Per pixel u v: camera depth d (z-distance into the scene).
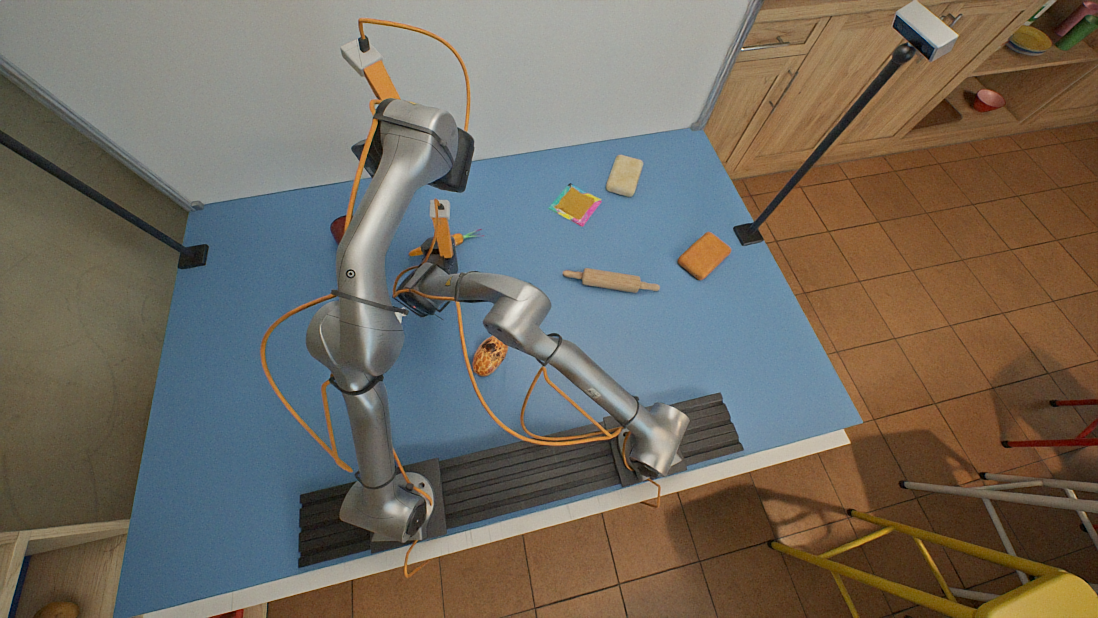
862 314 1.707
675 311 0.896
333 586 1.249
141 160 0.847
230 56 0.708
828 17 1.207
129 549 0.676
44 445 1.021
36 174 1.123
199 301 0.879
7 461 0.941
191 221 0.971
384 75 0.485
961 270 1.817
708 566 1.297
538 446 0.734
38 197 1.118
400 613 1.224
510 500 0.694
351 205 0.374
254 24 0.673
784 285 0.932
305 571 0.670
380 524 0.546
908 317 1.706
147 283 1.416
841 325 1.683
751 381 0.830
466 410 0.791
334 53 0.746
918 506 1.387
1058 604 0.733
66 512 1.039
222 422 0.770
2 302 0.991
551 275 0.928
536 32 0.799
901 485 1.406
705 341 0.867
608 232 0.985
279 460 0.743
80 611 0.890
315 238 0.957
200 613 0.643
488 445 0.764
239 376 0.809
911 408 1.536
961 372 1.604
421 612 1.226
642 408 0.586
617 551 1.309
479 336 0.859
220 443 0.753
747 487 1.402
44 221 1.122
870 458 1.453
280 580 0.665
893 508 1.383
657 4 0.804
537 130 1.031
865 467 1.439
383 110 0.367
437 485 0.690
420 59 0.794
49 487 1.014
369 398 0.421
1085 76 1.780
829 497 1.394
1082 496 1.412
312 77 0.776
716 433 0.745
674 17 0.837
